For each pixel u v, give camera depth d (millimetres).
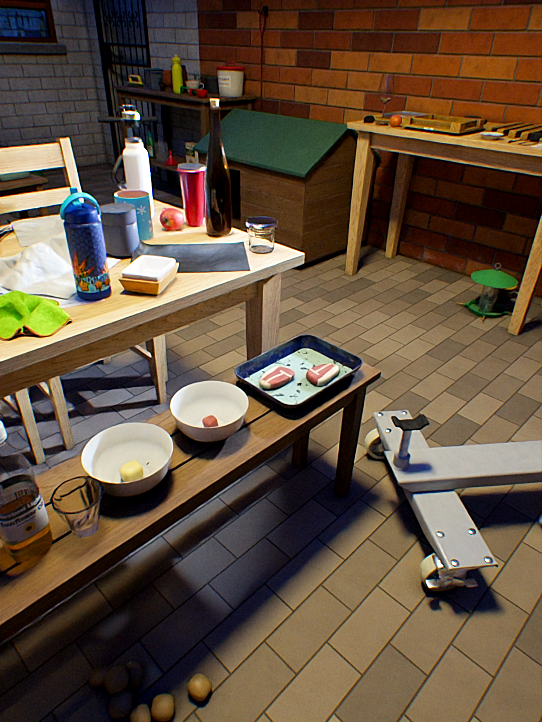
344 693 1115
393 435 1617
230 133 3316
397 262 3325
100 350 1105
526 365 2282
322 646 1199
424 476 1399
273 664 1162
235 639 1208
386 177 3301
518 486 1651
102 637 1205
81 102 5226
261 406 1222
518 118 2649
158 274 1107
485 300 2805
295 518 1516
